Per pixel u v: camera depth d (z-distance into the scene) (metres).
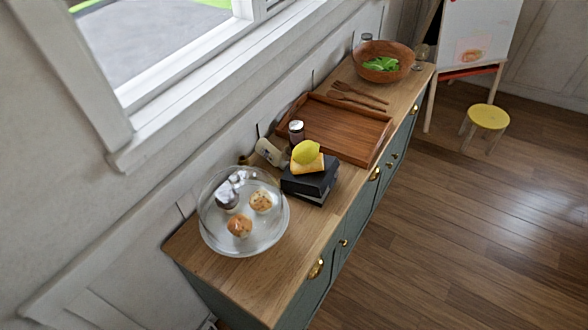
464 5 2.029
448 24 2.078
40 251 0.733
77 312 0.881
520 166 2.278
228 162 1.232
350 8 1.617
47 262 0.758
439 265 1.834
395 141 1.581
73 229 0.781
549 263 1.808
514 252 1.861
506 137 2.473
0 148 0.589
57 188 0.707
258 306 0.920
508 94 2.817
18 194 0.646
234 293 0.948
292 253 1.022
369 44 1.662
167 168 0.969
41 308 0.781
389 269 1.835
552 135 2.461
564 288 1.716
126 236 0.922
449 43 2.153
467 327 1.615
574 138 2.428
